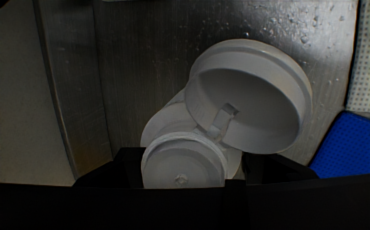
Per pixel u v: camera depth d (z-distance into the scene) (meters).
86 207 0.063
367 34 0.184
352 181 0.062
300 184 0.065
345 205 0.054
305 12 0.211
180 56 0.303
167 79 0.328
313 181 0.066
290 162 0.090
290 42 0.232
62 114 0.327
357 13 0.188
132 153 0.112
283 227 0.051
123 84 0.371
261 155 0.100
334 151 0.247
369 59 0.191
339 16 0.197
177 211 0.060
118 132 0.428
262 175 0.104
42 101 0.354
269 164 0.098
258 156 0.100
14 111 0.309
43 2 0.253
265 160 0.100
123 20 0.317
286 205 0.057
